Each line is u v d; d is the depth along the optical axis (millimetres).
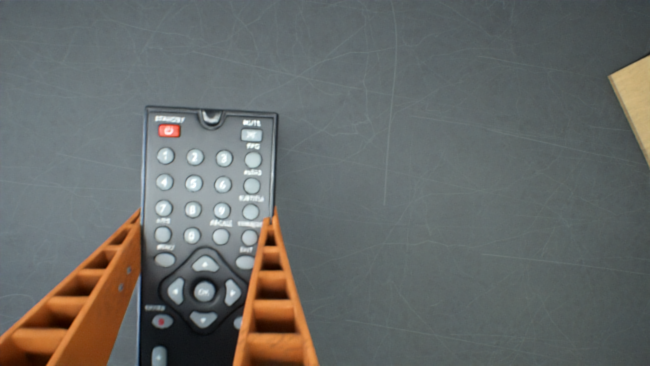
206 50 303
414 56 301
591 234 306
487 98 302
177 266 162
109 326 137
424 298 310
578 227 306
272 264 152
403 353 312
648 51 299
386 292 310
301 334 118
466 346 312
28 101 307
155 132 160
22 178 310
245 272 164
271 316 129
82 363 122
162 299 163
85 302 128
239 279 164
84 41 304
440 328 311
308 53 302
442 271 309
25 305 315
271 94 304
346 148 305
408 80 302
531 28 299
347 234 309
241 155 163
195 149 161
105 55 305
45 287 314
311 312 312
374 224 308
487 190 305
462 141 304
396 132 304
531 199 305
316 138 305
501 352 311
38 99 307
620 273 307
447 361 312
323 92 304
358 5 300
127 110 306
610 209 305
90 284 141
